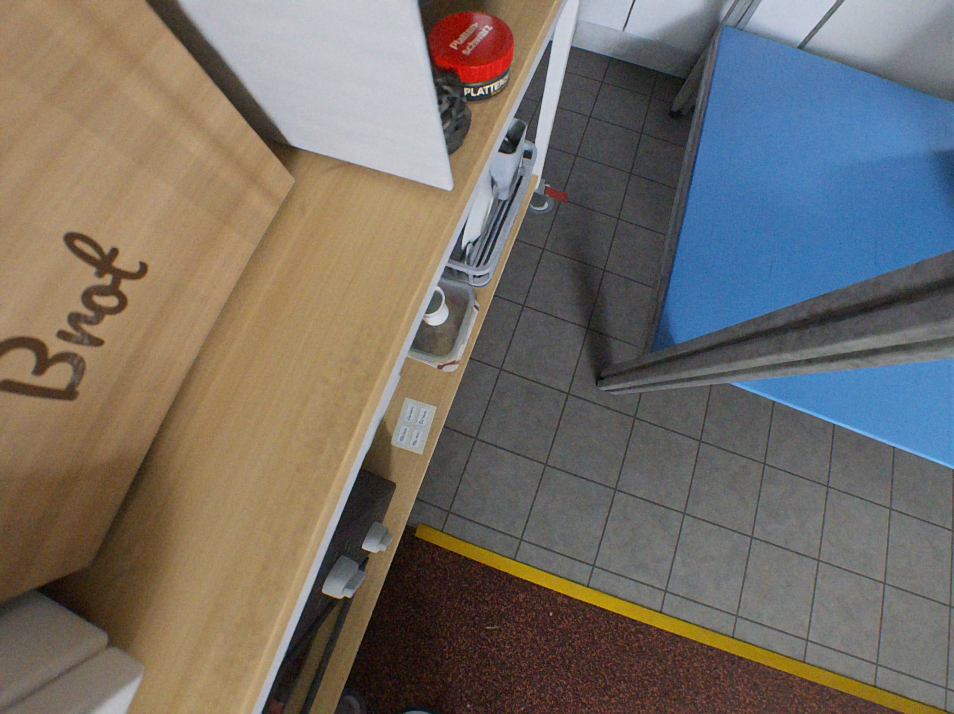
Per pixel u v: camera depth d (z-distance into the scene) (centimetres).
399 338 17.6
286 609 14.2
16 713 9.0
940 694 52.0
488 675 53.4
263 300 17.7
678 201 55.0
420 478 48.8
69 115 8.9
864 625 55.0
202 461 15.6
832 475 61.8
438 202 19.3
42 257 9.4
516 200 50.8
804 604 56.0
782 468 62.2
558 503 60.7
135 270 12.1
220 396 16.4
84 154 9.5
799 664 53.4
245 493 15.2
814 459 62.7
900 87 58.2
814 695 52.3
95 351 11.6
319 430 16.0
